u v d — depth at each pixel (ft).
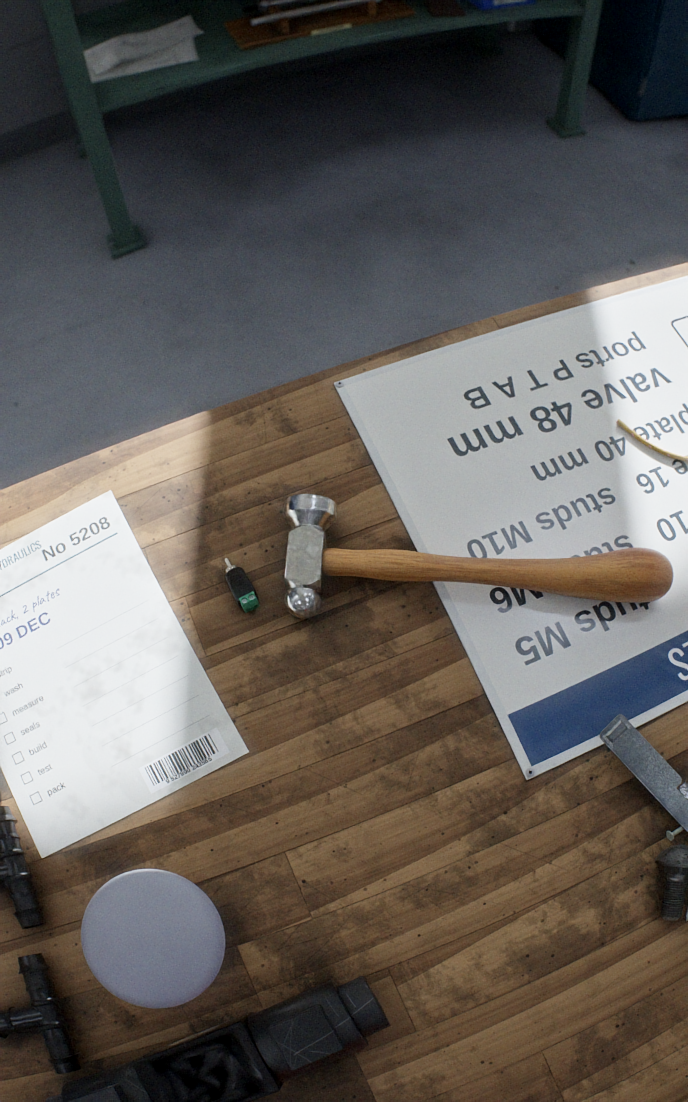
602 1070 1.346
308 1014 1.265
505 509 1.848
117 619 1.778
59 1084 1.362
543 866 1.533
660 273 2.150
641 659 1.692
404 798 1.604
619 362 2.010
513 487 1.870
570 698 1.665
